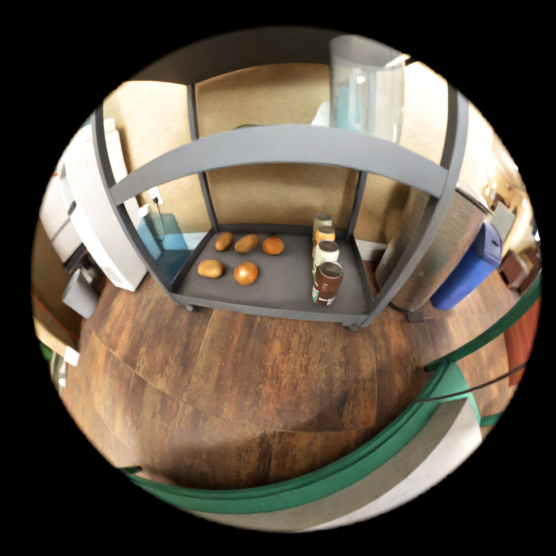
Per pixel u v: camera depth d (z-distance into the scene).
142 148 0.333
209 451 0.218
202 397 0.345
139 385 0.312
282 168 0.481
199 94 0.211
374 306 0.330
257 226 0.647
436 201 0.126
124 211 0.193
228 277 0.492
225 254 0.569
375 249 0.684
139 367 0.361
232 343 0.479
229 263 0.535
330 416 0.319
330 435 0.275
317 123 0.197
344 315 0.362
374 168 0.124
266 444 0.261
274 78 0.196
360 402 0.336
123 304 0.546
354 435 0.263
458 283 0.374
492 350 0.256
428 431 0.116
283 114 0.316
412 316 0.473
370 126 0.267
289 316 0.392
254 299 0.437
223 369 0.417
